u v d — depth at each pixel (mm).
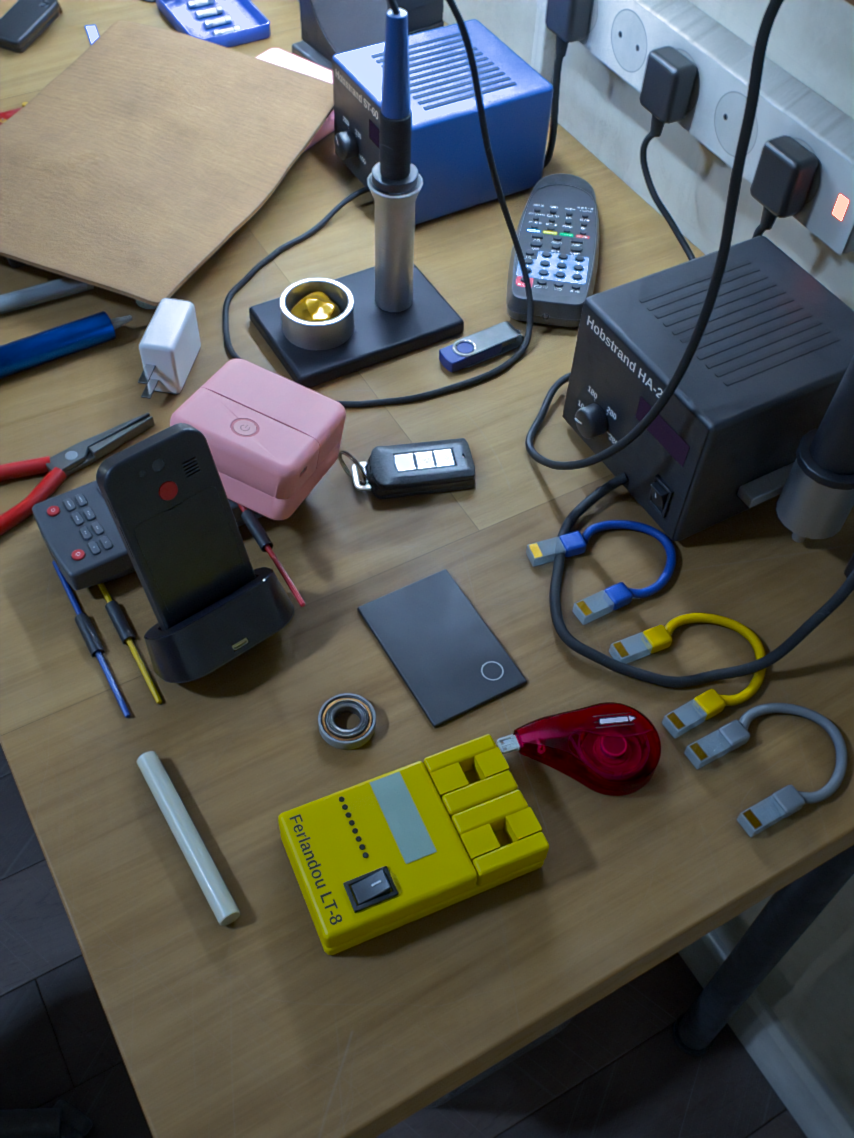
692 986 1384
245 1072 500
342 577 667
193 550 588
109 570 644
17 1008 1340
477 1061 513
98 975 523
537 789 588
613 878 560
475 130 831
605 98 907
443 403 759
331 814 547
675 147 856
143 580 581
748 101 476
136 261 779
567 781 591
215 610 594
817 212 707
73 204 812
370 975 527
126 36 932
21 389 752
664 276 683
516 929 543
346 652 635
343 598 658
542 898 552
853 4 444
